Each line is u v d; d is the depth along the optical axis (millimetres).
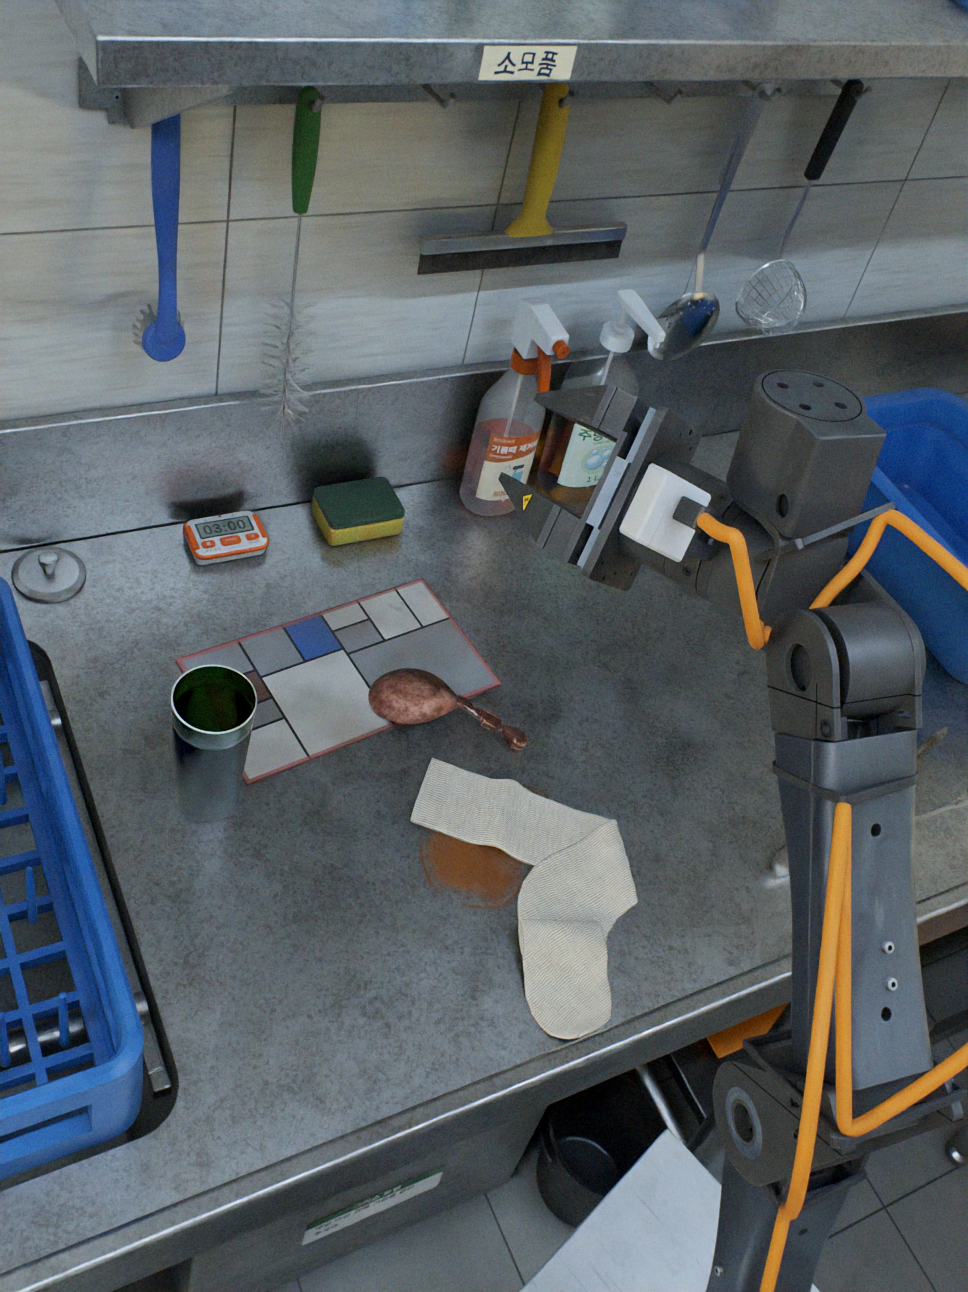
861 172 1545
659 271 1505
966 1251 1955
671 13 950
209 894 1112
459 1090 1023
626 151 1359
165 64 763
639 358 1567
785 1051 720
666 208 1442
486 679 1346
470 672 1348
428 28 839
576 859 1210
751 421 662
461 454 1542
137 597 1326
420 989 1093
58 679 1234
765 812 1307
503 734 1291
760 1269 745
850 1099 613
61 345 1213
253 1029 1038
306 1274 1739
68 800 1028
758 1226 728
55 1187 927
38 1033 1000
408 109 1207
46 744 1060
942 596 1484
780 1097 674
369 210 1265
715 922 1203
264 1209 956
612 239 1365
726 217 1494
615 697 1372
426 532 1487
